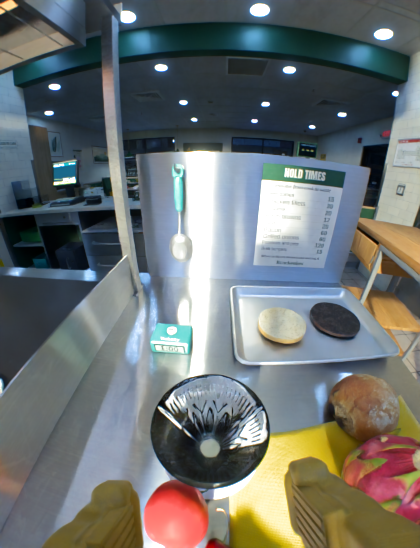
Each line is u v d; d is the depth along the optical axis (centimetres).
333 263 55.4
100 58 153.9
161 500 12.9
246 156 43.7
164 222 52.3
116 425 23.5
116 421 24.0
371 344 36.2
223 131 683.1
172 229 53.1
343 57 143.9
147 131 689.3
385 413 19.2
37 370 20.5
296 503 5.9
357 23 110.8
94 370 31.0
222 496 15.7
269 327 38.9
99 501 5.7
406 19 87.9
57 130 426.6
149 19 129.5
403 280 188.9
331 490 5.6
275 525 14.1
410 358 129.0
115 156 36.7
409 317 105.0
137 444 21.6
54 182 191.4
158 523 11.2
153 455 20.6
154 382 30.1
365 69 147.4
